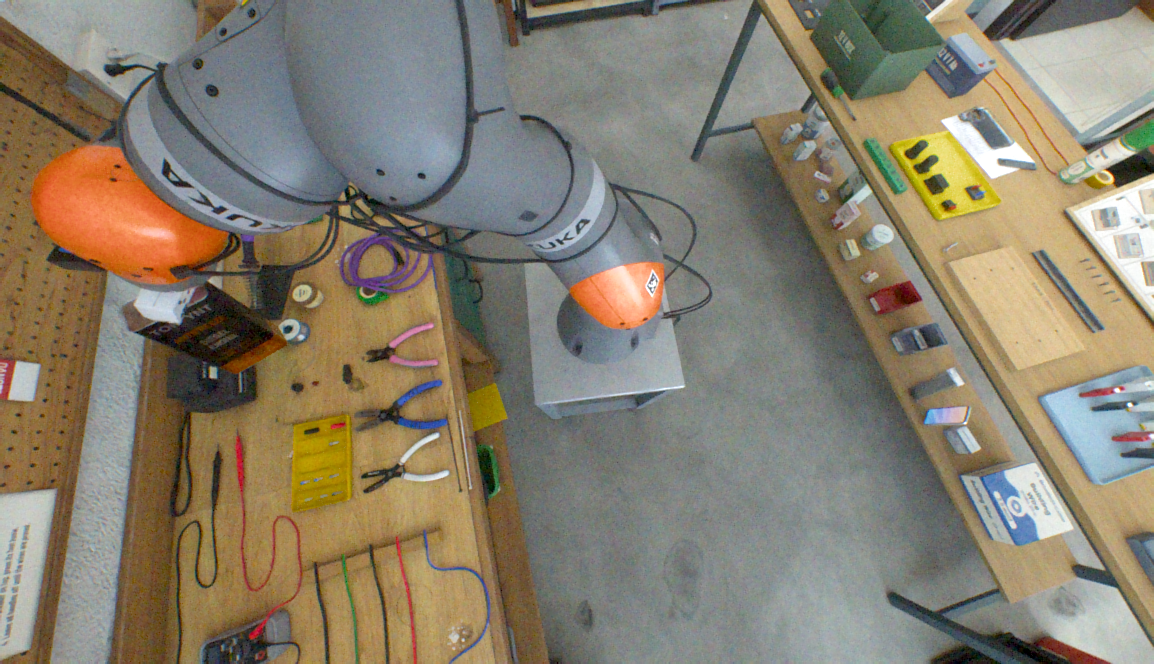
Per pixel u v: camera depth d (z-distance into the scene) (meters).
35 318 0.570
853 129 1.086
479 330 1.401
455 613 0.658
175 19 1.013
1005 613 1.430
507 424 1.608
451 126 0.215
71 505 0.555
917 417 1.463
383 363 0.798
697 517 1.510
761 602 1.421
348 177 0.234
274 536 0.687
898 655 1.378
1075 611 1.438
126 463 0.657
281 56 0.258
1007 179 1.041
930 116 1.110
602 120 2.175
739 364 1.722
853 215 1.627
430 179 0.228
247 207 0.300
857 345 1.767
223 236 0.425
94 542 0.590
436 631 0.648
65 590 0.546
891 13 1.122
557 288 1.004
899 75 1.072
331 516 0.702
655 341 0.963
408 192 0.234
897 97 1.132
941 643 1.394
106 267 0.377
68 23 0.743
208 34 0.258
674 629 1.386
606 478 1.549
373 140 0.205
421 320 0.831
